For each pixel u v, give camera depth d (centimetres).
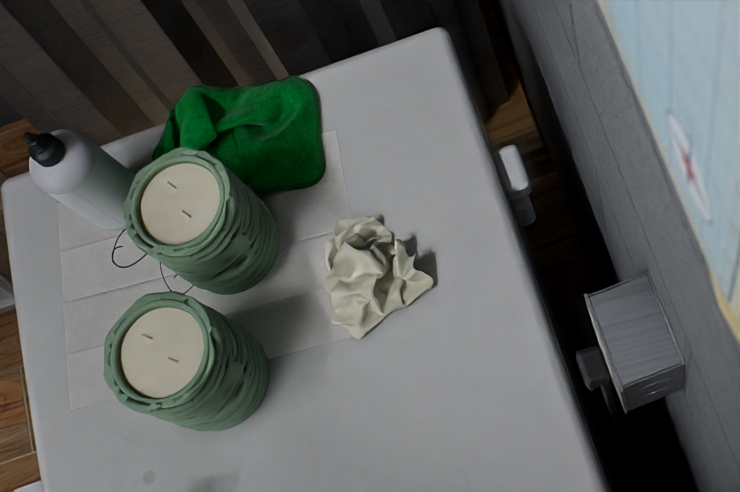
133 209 92.9
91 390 99.4
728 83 30.4
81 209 98.8
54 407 98.7
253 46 163.8
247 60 165.8
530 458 96.1
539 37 109.7
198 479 95.7
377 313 101.0
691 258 52.4
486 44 185.5
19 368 183.2
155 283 104.0
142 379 87.0
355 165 109.2
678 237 54.5
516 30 156.8
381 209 107.1
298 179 108.0
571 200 172.7
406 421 97.8
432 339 101.2
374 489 95.2
